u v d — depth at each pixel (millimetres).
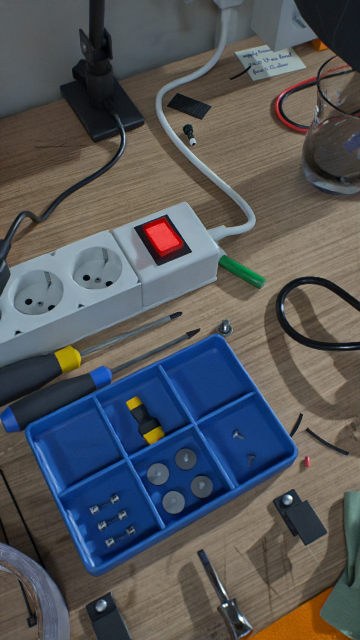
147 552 408
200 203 560
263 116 620
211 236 508
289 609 393
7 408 436
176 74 648
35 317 445
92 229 542
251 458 435
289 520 418
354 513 416
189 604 393
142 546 390
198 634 385
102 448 440
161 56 671
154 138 600
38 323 443
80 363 476
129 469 418
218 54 626
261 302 509
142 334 491
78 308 450
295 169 585
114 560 385
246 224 531
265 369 478
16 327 441
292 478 436
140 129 606
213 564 406
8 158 582
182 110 619
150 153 590
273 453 441
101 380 455
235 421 453
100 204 557
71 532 392
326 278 523
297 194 569
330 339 493
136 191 566
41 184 567
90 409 453
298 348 488
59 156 585
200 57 663
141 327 486
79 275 486
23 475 432
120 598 394
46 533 413
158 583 399
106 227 544
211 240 485
